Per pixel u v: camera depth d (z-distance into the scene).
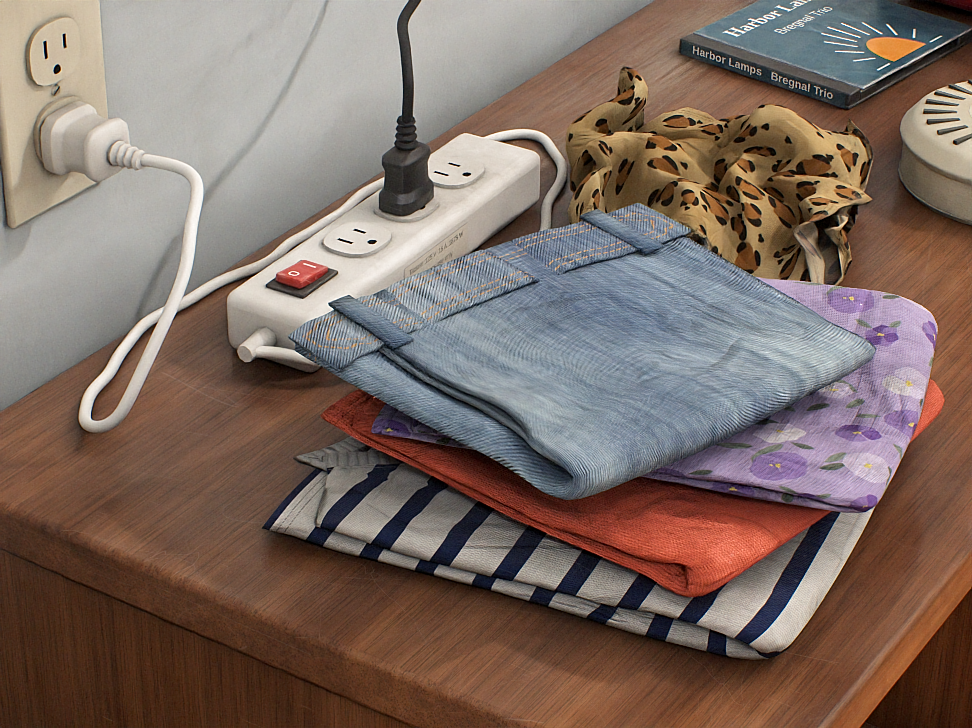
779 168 1.236
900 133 1.357
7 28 1.036
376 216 1.186
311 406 1.089
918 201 1.282
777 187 1.209
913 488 1.037
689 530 0.931
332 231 1.167
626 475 0.909
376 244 1.155
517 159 1.246
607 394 0.950
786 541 0.939
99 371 1.113
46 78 1.065
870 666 0.927
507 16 1.418
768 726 0.894
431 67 1.361
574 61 1.441
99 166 1.066
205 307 1.168
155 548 0.989
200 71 1.174
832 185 1.193
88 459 1.047
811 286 1.075
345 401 1.025
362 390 1.036
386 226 1.177
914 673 1.283
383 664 0.924
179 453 1.052
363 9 1.283
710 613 0.918
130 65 1.125
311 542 0.986
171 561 0.981
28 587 1.049
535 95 1.396
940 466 1.052
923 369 1.018
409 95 1.155
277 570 0.976
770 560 0.951
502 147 1.259
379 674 0.925
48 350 1.134
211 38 1.173
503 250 1.062
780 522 0.942
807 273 1.166
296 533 0.984
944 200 1.262
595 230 1.088
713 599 0.924
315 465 1.028
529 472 0.915
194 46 1.164
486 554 0.956
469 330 1.001
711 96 1.399
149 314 1.150
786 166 1.224
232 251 1.243
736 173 1.188
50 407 1.085
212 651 0.996
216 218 1.222
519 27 1.435
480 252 1.056
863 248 1.233
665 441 0.916
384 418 0.980
